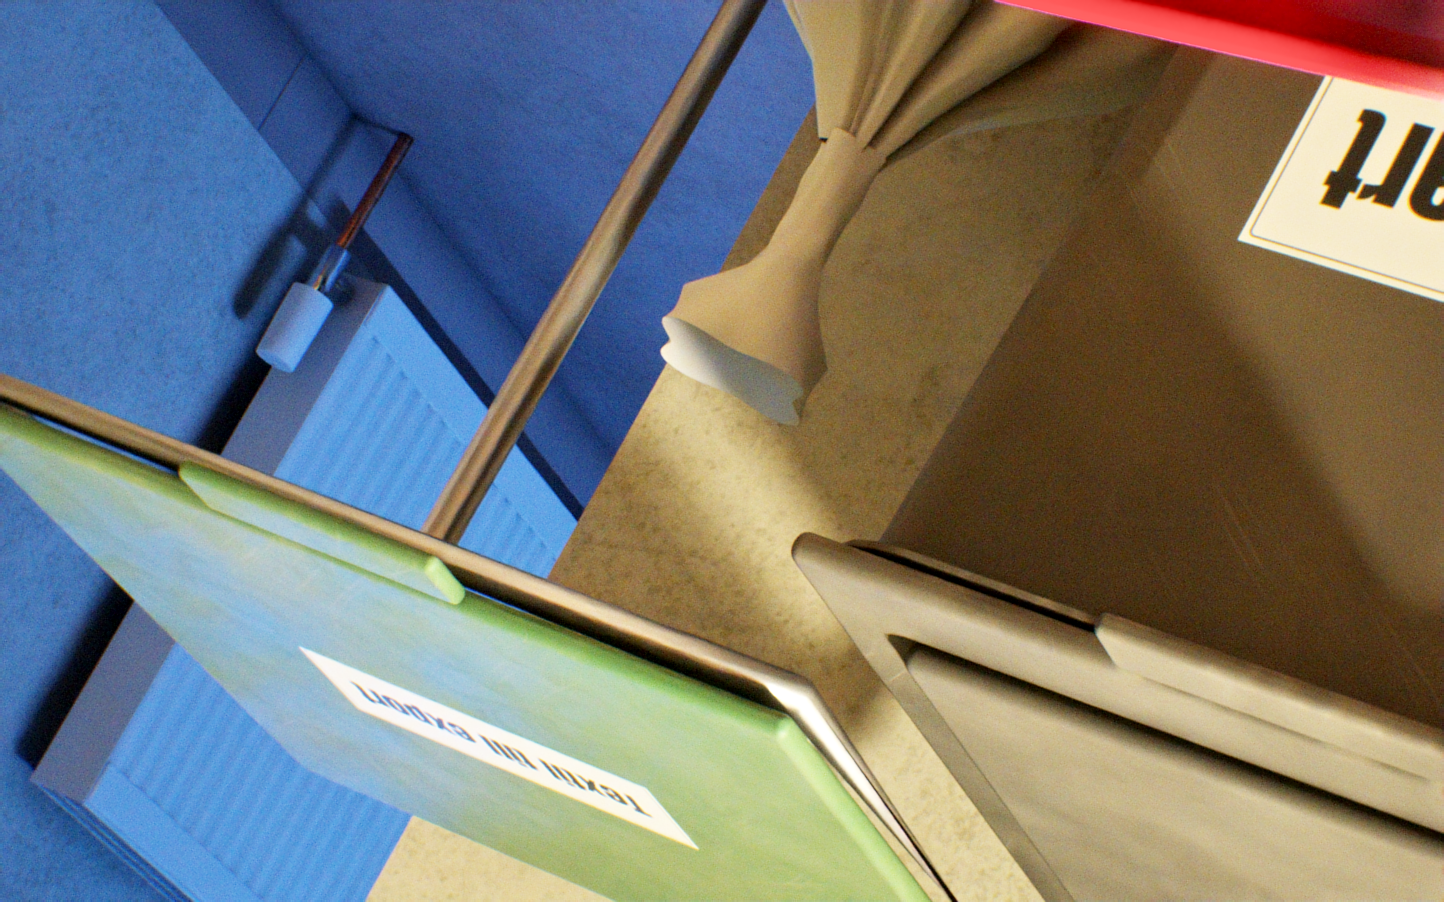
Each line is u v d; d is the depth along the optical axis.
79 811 3.936
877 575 1.626
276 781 4.127
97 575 3.963
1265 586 1.582
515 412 2.307
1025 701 1.629
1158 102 1.716
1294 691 1.505
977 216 2.423
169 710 3.947
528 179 3.999
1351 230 1.648
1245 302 1.648
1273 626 1.572
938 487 1.655
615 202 2.346
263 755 4.096
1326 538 1.583
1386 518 1.579
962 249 2.416
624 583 2.389
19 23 3.644
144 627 3.950
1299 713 1.510
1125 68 2.061
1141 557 1.606
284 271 4.066
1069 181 2.412
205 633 2.077
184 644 2.127
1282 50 0.115
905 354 2.396
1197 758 1.591
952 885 2.232
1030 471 1.642
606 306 4.215
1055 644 1.585
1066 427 1.647
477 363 4.387
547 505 4.387
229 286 4.002
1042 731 1.639
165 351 3.949
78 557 3.931
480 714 1.930
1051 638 1.587
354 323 4.031
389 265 4.206
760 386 2.047
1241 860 1.660
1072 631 1.585
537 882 2.318
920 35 2.055
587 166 3.888
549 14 3.604
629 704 1.773
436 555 1.803
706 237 3.898
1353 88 1.681
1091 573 1.610
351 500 4.103
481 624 1.778
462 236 4.246
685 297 2.042
